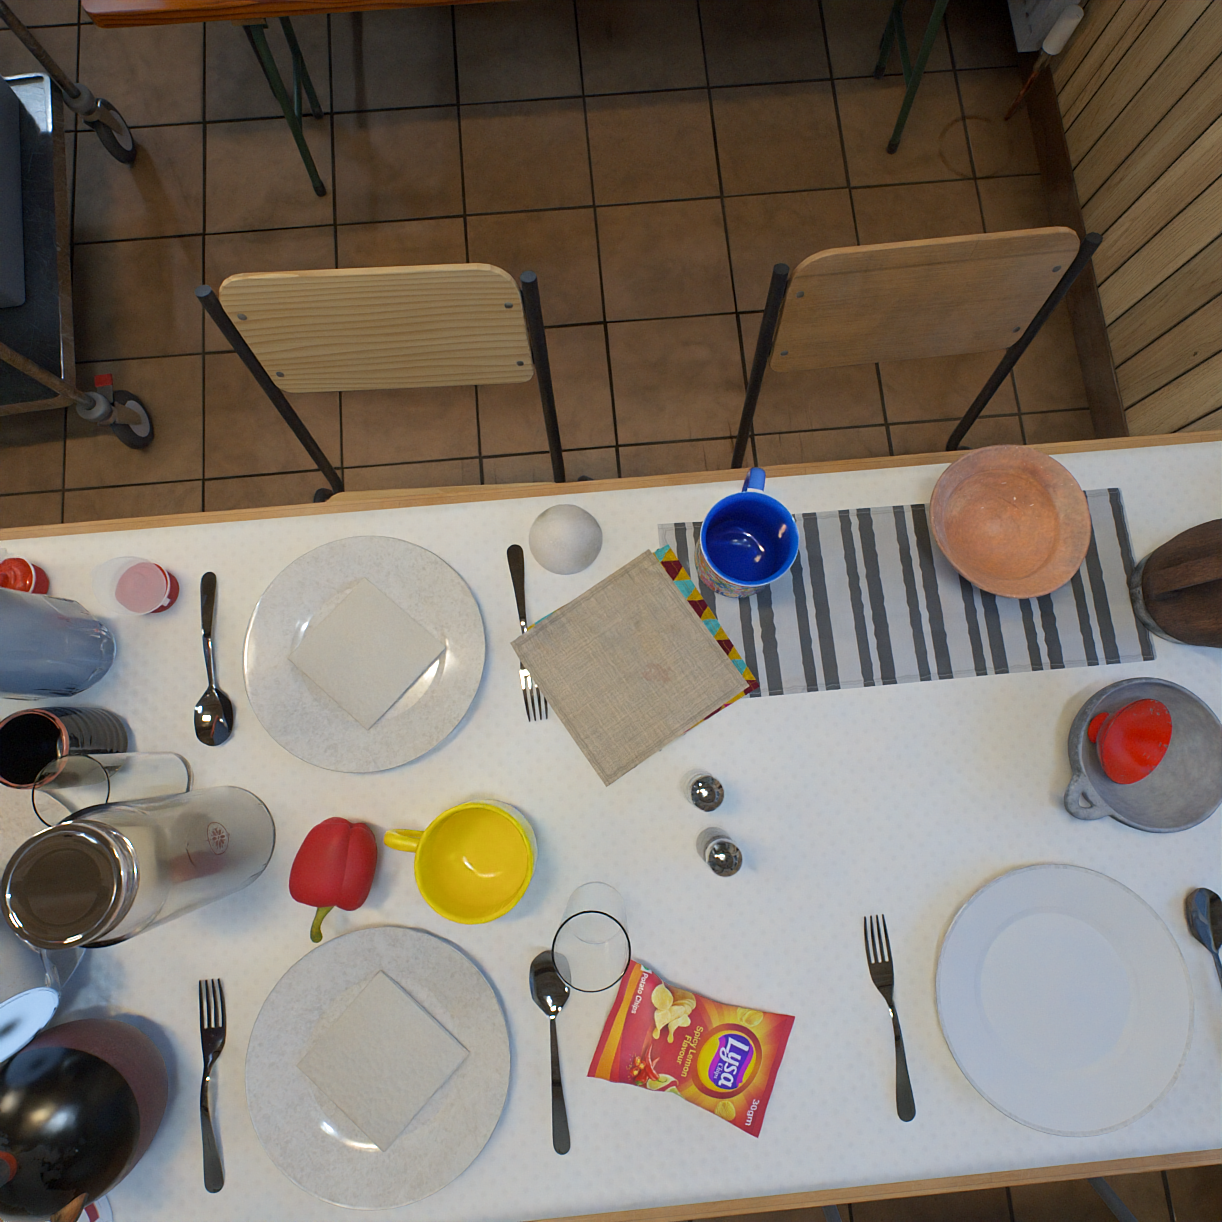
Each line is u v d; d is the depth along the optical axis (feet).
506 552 2.475
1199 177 4.120
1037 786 2.364
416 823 2.328
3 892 1.636
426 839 2.079
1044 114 5.369
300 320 2.527
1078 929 2.275
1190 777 2.258
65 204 4.630
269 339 2.602
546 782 2.352
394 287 2.416
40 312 4.440
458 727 2.378
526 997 2.247
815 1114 2.201
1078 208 5.102
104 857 1.655
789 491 2.519
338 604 2.402
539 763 2.362
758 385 2.959
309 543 2.474
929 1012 2.250
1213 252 4.072
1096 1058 2.215
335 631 2.379
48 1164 1.802
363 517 2.490
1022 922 2.277
